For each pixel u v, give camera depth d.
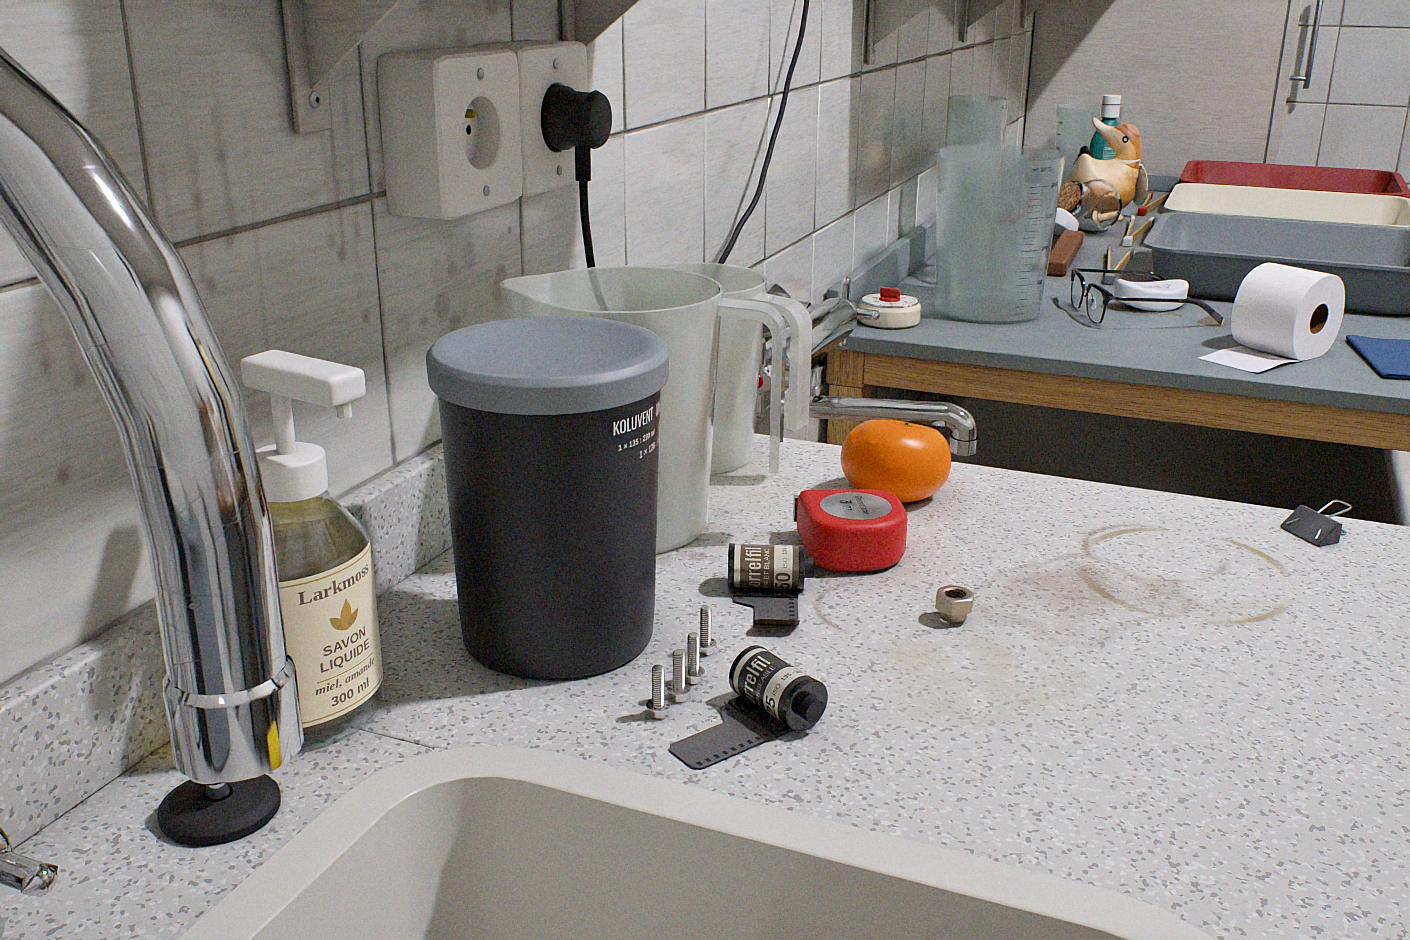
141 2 0.541
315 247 0.664
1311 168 2.303
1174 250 1.631
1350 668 0.667
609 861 0.559
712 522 0.834
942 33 1.819
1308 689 0.647
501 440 0.601
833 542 0.755
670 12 1.007
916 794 0.563
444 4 0.736
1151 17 2.382
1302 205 2.061
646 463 0.634
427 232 0.752
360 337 0.709
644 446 0.629
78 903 0.494
